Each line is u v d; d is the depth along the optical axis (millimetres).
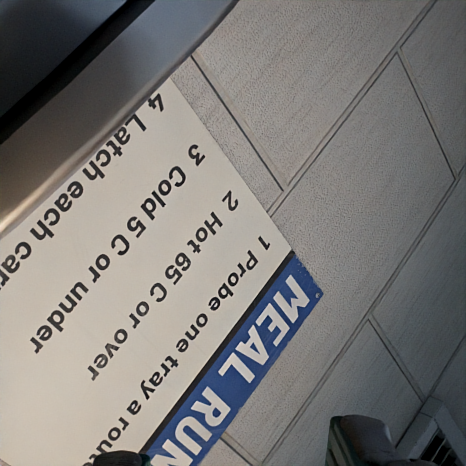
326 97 701
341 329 791
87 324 579
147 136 578
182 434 671
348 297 786
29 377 554
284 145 678
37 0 94
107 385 604
